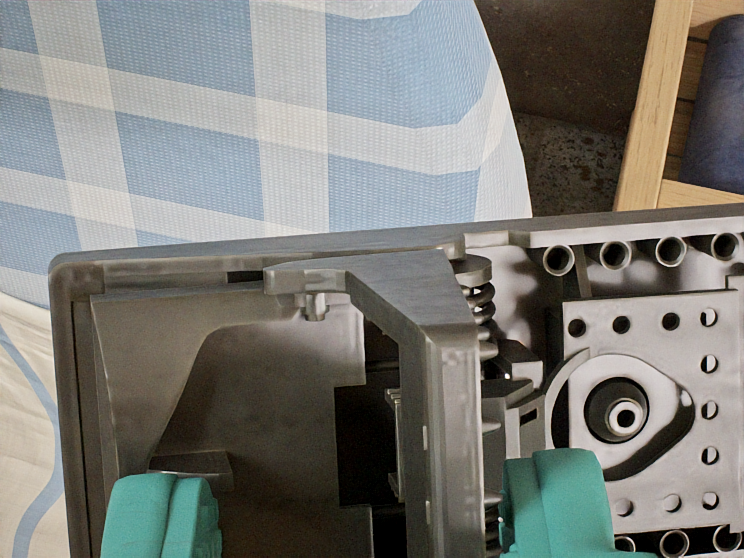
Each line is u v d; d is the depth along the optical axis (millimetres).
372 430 253
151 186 422
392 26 358
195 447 232
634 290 256
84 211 438
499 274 252
